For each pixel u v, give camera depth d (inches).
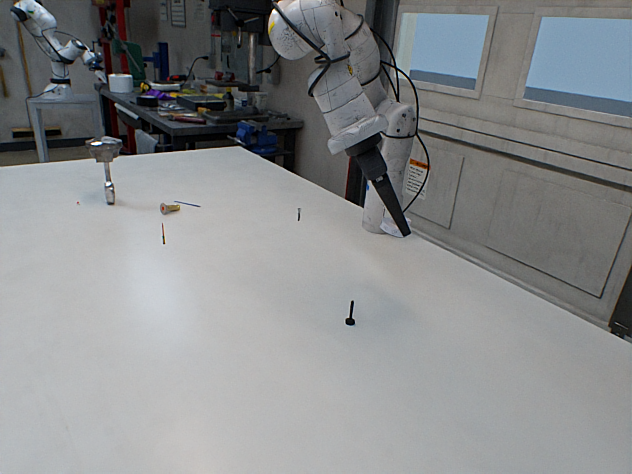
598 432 24.45
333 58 24.83
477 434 23.76
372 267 40.08
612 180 53.00
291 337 30.15
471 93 66.75
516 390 27.02
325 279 37.54
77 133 199.45
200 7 136.81
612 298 56.80
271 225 46.95
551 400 26.45
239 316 31.90
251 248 41.77
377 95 42.92
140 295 33.39
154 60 153.10
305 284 36.57
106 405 23.73
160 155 67.98
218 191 55.26
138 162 63.90
